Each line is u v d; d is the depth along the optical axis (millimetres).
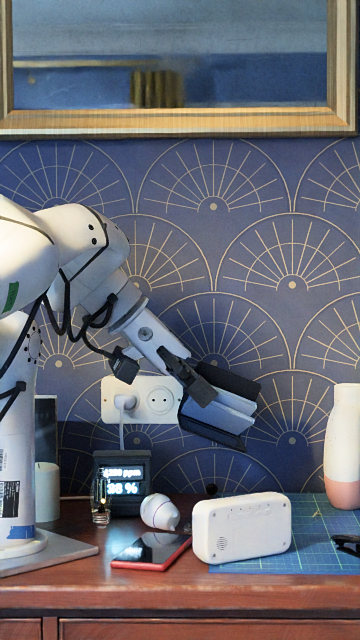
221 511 1264
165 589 1195
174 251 1703
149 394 1709
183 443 1719
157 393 1710
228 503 1271
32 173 1703
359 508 1571
